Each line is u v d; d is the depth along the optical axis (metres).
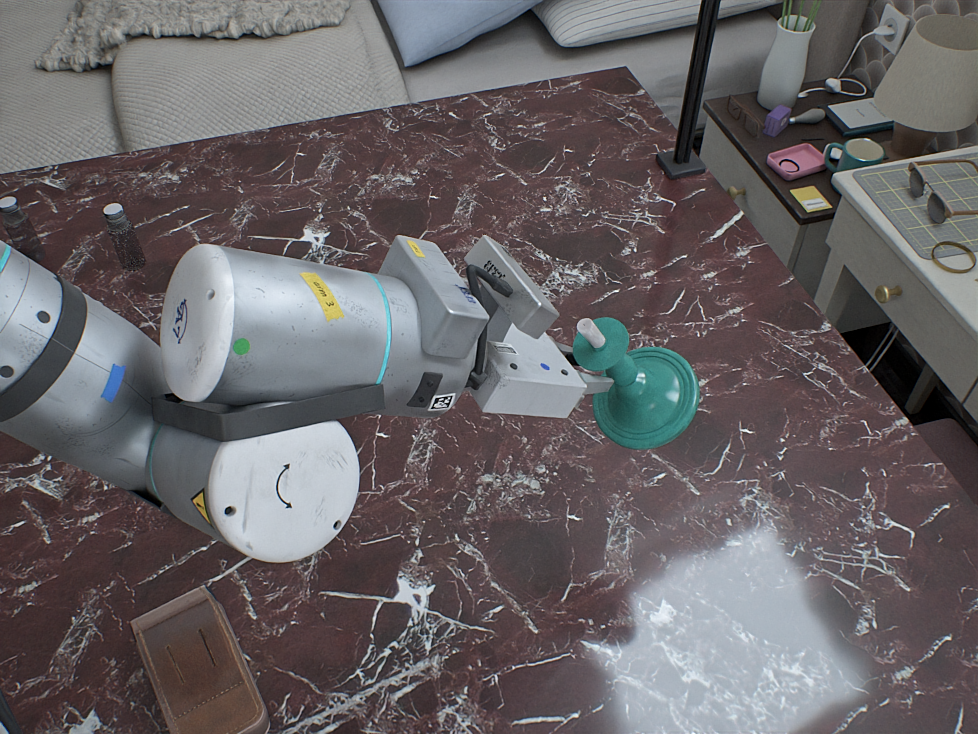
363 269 1.282
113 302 1.244
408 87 2.099
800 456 1.054
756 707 0.858
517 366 0.665
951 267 1.413
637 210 1.363
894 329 2.259
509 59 2.177
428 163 1.451
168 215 1.370
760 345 1.173
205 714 0.820
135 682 0.883
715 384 1.129
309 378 0.558
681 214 1.355
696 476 1.037
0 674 0.890
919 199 1.524
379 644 0.905
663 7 2.148
